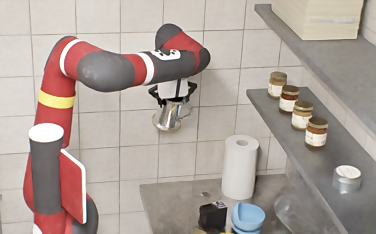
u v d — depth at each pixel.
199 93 2.448
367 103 1.567
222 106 2.494
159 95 2.216
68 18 2.214
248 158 2.426
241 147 2.433
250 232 2.312
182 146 2.532
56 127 1.600
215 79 2.438
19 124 2.342
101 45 2.282
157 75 1.773
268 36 2.409
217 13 2.326
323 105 2.304
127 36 2.288
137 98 2.400
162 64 1.784
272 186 2.595
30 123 2.350
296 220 2.396
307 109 2.081
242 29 2.374
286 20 2.063
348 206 1.743
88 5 2.210
